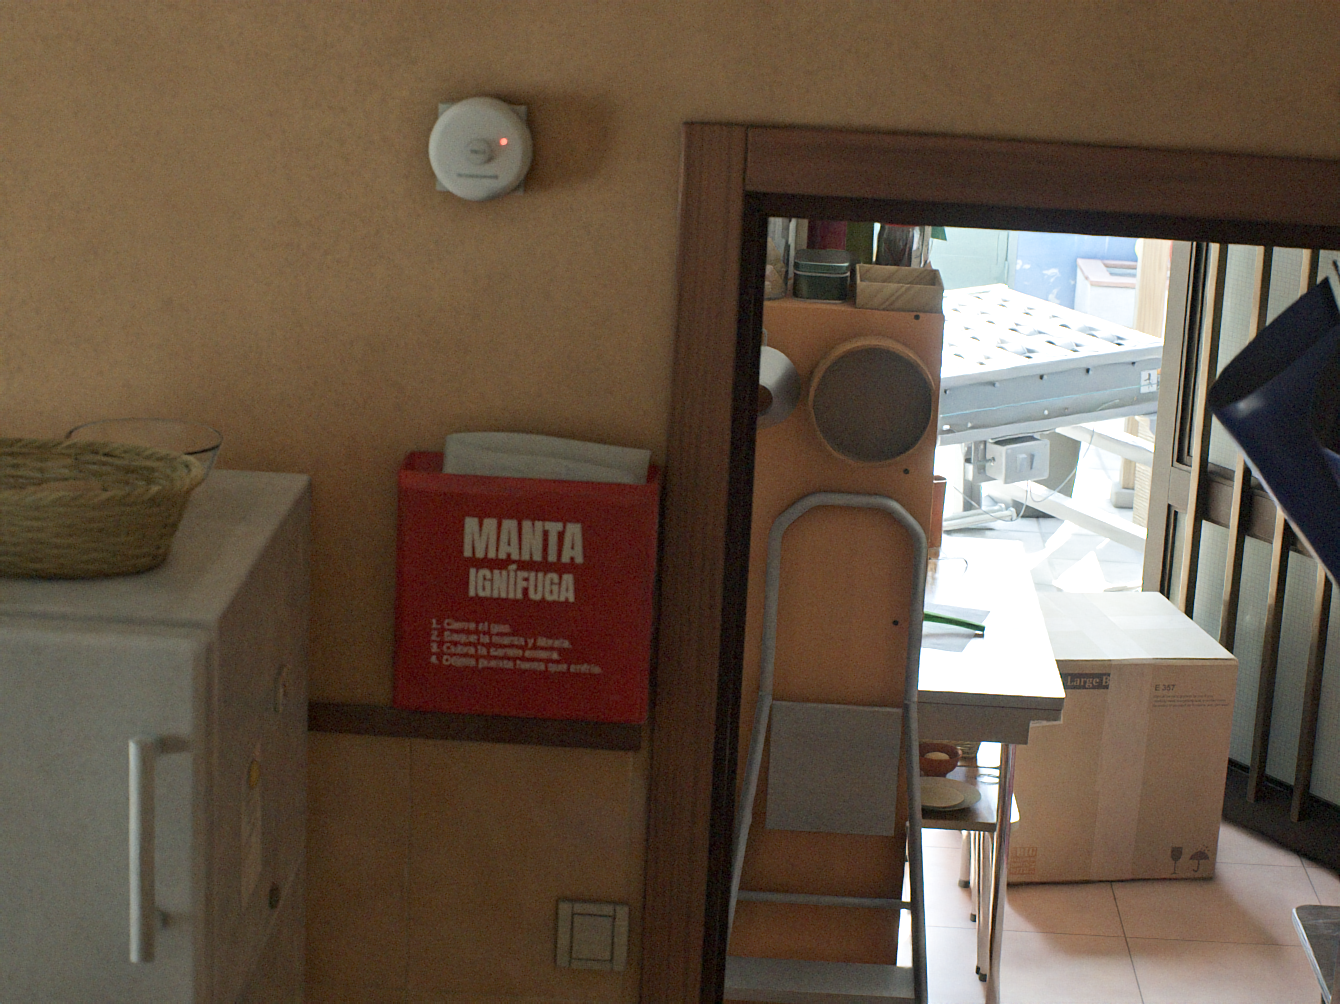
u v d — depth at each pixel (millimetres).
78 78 3091
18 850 2619
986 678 5282
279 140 3100
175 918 2629
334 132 3095
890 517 4604
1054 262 11814
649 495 3084
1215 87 3045
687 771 3248
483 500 3080
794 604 4647
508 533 3088
